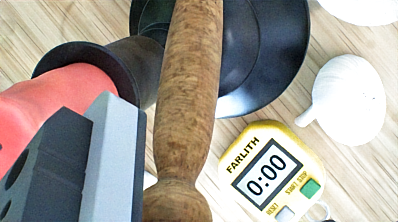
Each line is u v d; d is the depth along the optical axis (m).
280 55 0.479
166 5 0.447
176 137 0.132
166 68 0.145
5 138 0.222
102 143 0.094
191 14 0.153
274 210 0.511
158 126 0.136
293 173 0.501
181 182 0.126
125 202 0.088
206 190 0.542
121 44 0.313
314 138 0.511
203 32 0.150
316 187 0.496
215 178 0.538
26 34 0.553
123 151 0.095
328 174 0.514
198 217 0.121
